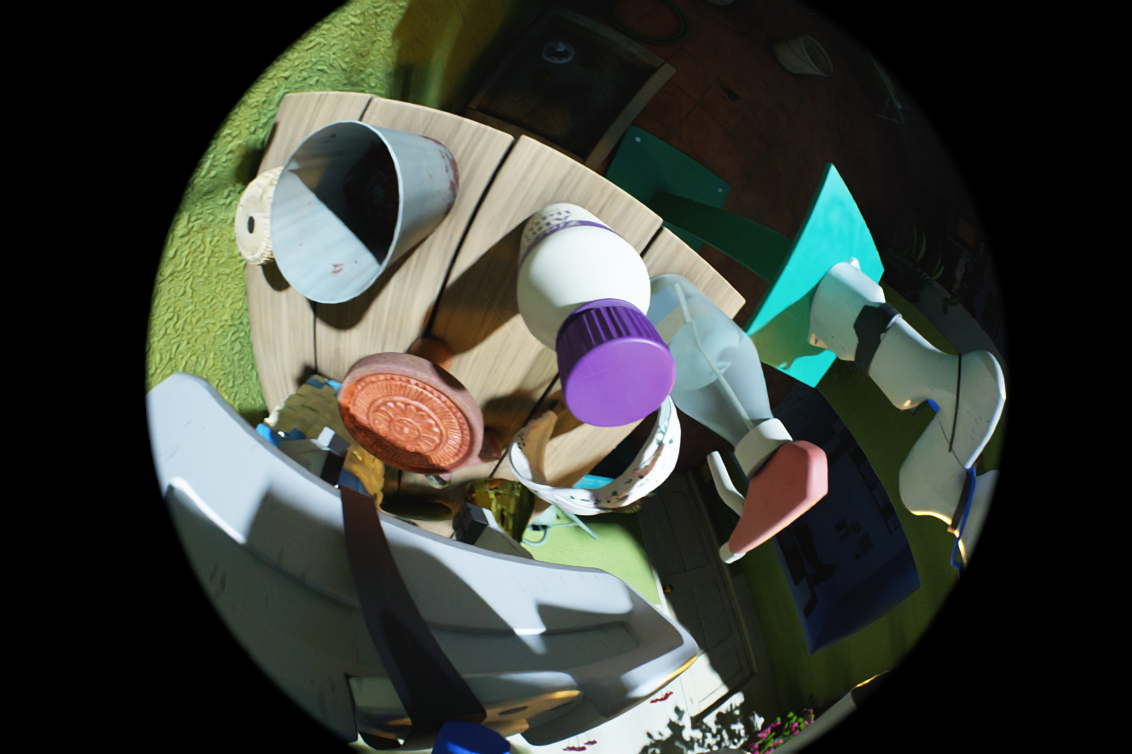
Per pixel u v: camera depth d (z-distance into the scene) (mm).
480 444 197
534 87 568
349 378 141
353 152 93
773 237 424
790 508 98
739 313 1336
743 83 558
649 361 74
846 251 278
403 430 177
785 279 305
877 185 754
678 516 1883
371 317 212
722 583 1511
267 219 74
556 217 134
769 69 463
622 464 1638
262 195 63
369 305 204
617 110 642
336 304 193
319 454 69
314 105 65
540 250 106
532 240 124
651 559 1393
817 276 306
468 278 212
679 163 829
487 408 305
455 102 448
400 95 234
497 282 220
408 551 56
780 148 756
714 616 1249
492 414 312
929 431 133
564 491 208
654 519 1743
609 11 360
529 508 409
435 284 209
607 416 85
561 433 349
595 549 1287
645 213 200
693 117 705
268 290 153
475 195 171
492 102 581
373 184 140
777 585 1312
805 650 743
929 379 131
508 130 588
